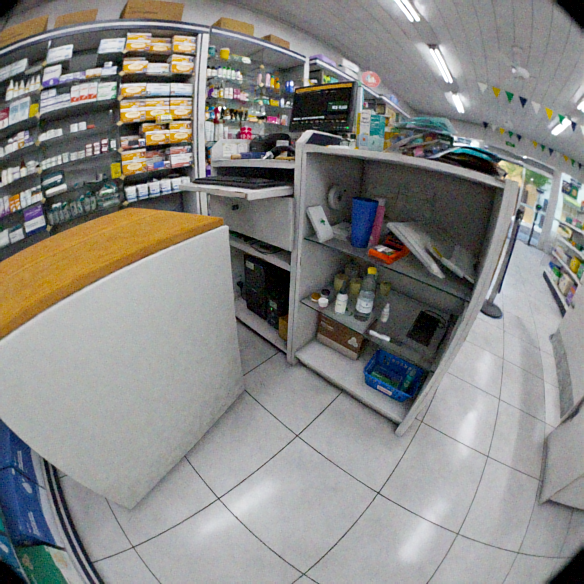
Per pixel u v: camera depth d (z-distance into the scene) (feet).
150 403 1.864
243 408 3.234
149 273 1.617
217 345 2.633
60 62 1.851
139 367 1.698
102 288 1.288
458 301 2.979
